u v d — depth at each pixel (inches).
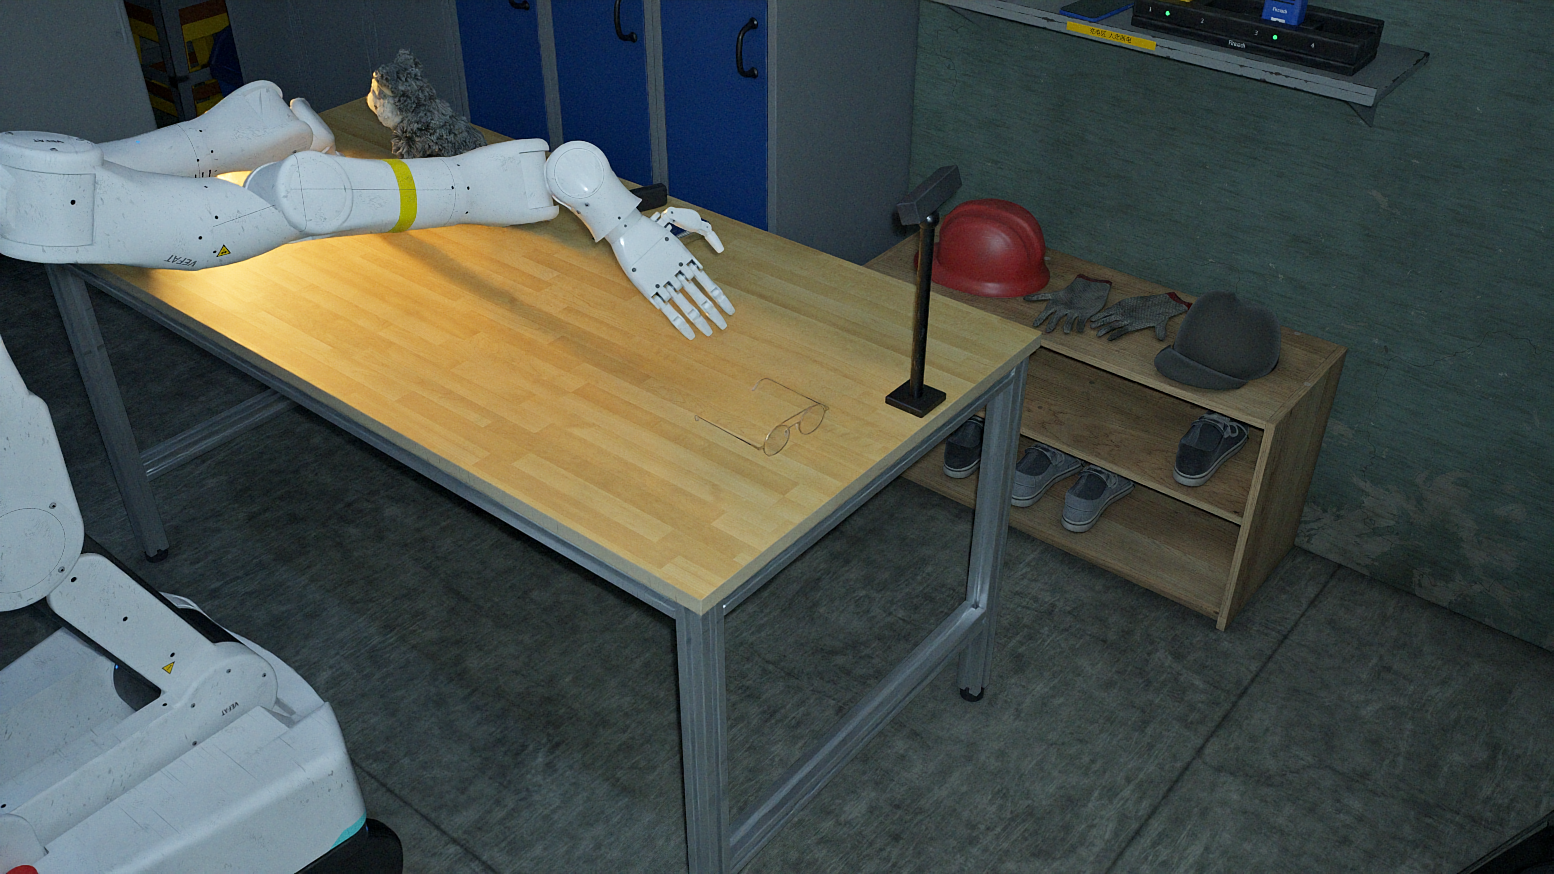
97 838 68.39
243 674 74.66
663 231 68.96
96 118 150.75
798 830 87.34
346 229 59.26
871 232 116.18
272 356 78.43
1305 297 99.81
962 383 76.02
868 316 81.91
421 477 117.45
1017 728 94.27
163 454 105.29
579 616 103.41
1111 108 102.85
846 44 103.60
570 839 86.82
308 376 76.73
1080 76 103.29
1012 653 100.14
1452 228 91.06
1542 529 96.37
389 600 104.89
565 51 111.37
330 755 72.84
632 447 71.20
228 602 104.75
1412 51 87.12
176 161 71.52
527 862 85.41
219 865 70.05
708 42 101.11
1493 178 88.05
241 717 74.91
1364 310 97.43
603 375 76.75
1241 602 102.95
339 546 110.08
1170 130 100.64
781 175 103.35
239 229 55.61
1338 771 91.15
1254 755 92.28
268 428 123.38
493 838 86.89
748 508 67.08
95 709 76.02
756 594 105.36
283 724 74.49
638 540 65.13
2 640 101.45
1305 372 96.64
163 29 158.56
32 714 73.03
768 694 96.89
